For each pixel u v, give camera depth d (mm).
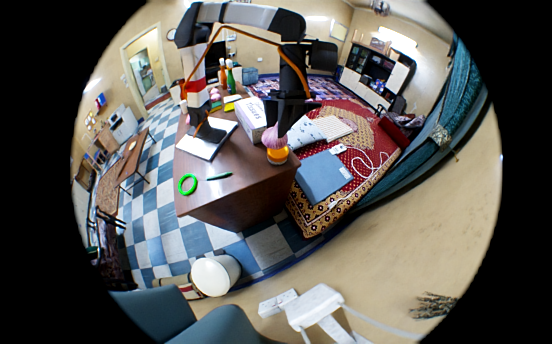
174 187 311
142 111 1379
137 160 721
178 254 665
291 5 1177
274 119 300
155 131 1392
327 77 3674
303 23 118
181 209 281
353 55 2508
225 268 501
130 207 674
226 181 356
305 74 211
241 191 358
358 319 85
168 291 51
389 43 1303
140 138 881
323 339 68
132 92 855
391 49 1435
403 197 485
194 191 320
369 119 1426
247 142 450
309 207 685
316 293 95
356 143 1061
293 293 287
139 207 736
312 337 83
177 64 1303
